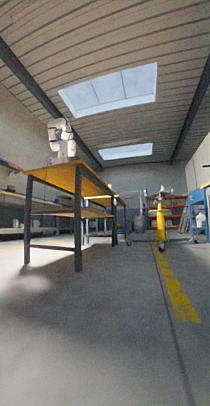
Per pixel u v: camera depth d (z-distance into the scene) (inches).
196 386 8.00
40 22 67.76
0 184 105.36
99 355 11.06
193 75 100.68
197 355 10.38
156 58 88.95
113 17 66.72
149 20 67.77
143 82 119.78
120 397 7.70
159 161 277.97
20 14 52.90
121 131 182.41
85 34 75.33
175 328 13.99
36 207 117.89
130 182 288.79
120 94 134.19
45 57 87.09
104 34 75.05
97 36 76.21
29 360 10.20
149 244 81.34
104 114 149.06
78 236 36.35
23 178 130.15
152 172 278.94
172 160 247.64
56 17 66.22
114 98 139.40
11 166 104.18
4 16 63.29
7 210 111.30
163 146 218.90
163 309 17.88
